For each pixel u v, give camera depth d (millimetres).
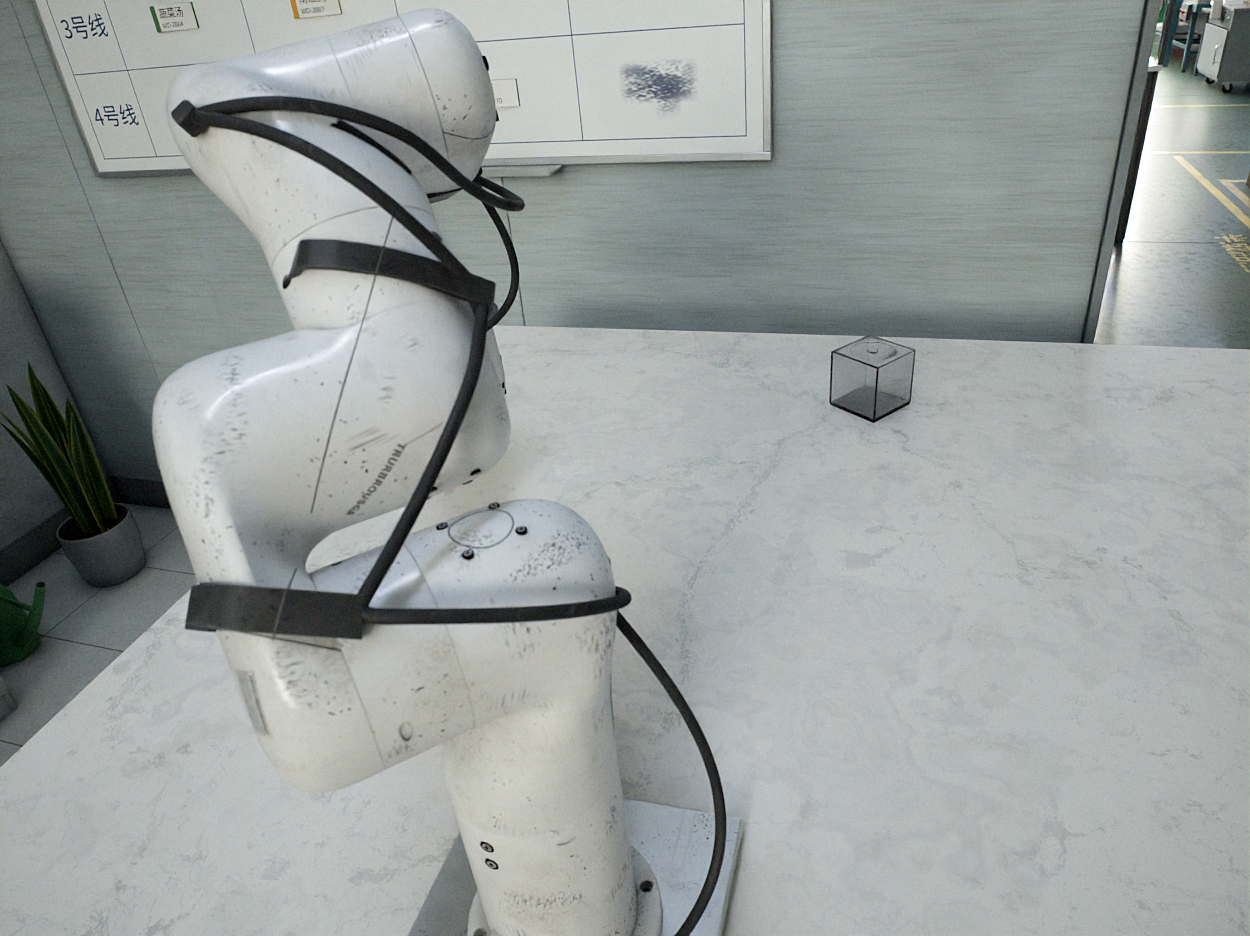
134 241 2116
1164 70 8302
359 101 451
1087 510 907
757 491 991
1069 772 631
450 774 438
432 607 358
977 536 885
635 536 935
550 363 1353
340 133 396
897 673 731
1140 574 813
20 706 1923
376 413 367
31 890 614
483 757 421
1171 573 810
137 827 655
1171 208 4423
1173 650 726
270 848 631
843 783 641
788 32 1462
